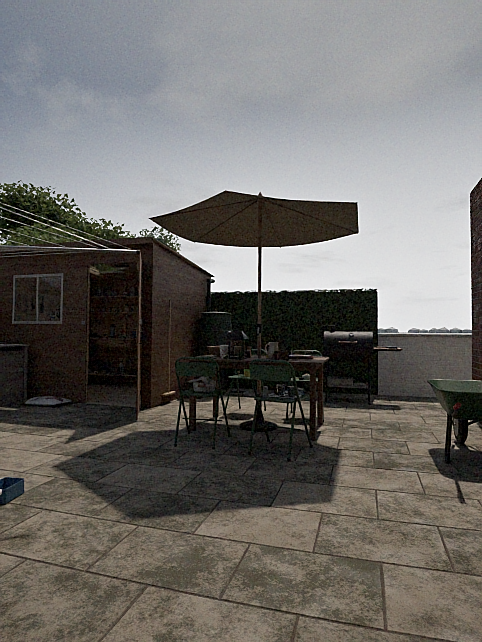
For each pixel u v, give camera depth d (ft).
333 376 23.075
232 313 24.826
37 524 7.040
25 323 19.970
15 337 20.166
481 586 5.361
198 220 15.183
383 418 16.193
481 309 15.245
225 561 5.999
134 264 22.575
